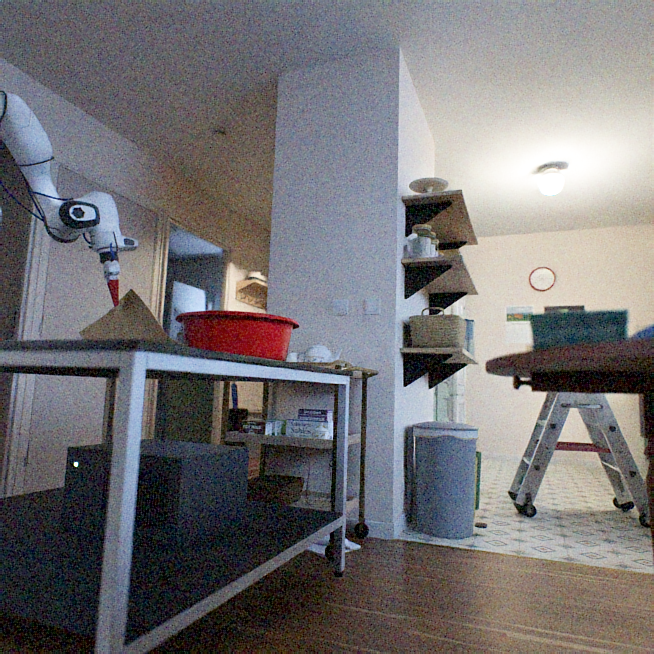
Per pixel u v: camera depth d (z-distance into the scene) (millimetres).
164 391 6209
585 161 3887
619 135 3489
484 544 2302
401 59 2711
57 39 2701
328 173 2726
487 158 3896
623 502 3115
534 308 5504
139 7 2454
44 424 3091
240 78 2994
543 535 2484
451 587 1771
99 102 3297
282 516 1774
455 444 2421
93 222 1482
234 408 4842
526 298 5549
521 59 2741
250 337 1474
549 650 1345
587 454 5125
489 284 5714
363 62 2743
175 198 4304
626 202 4659
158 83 3069
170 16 2508
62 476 3204
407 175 2794
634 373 1015
